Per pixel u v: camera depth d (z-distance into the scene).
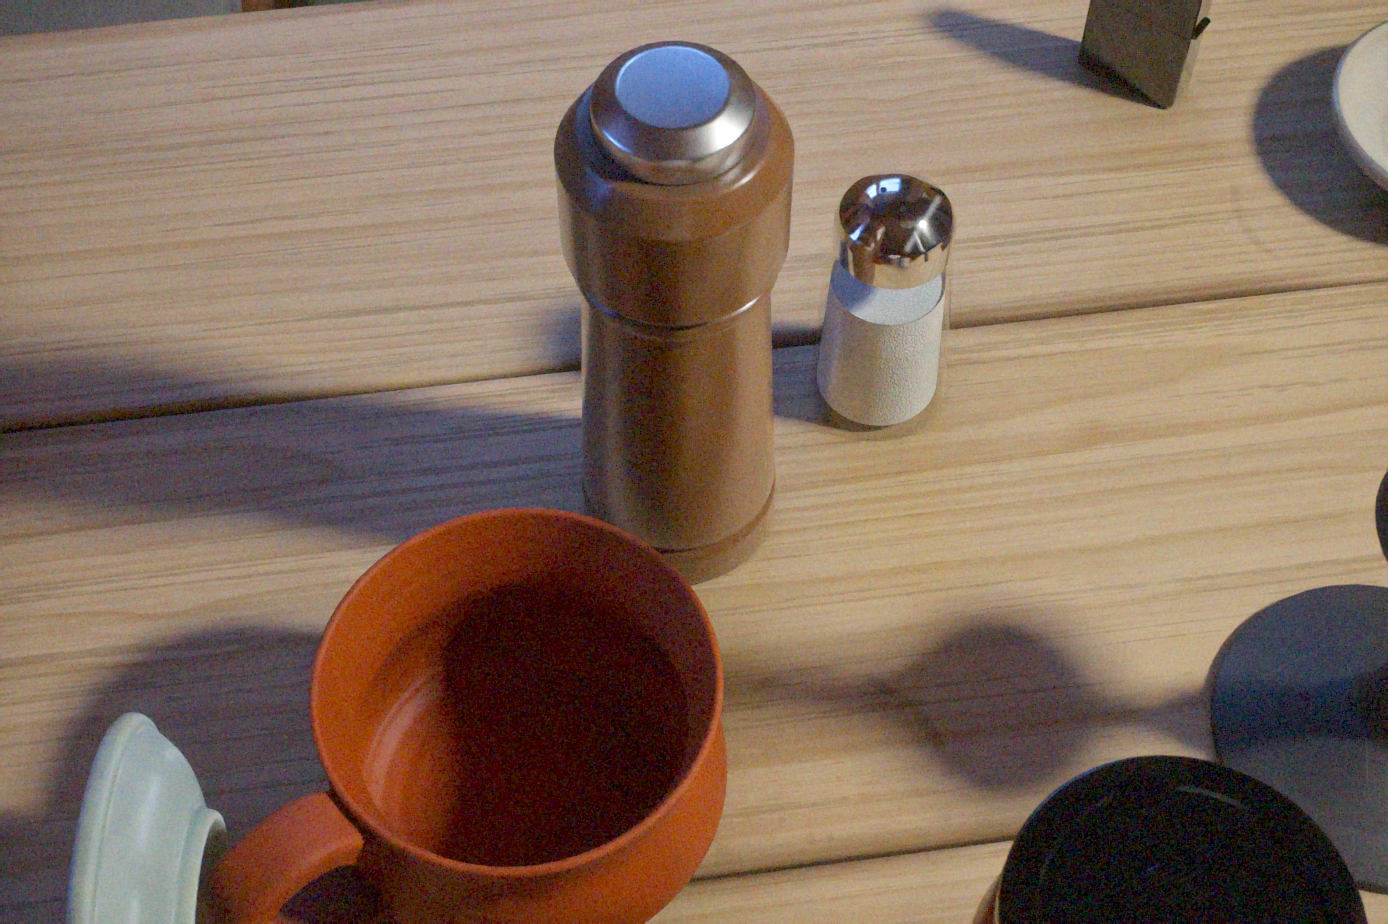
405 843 0.482
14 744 0.572
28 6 1.113
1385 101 0.695
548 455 0.625
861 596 0.598
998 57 0.718
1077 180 0.687
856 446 0.627
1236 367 0.644
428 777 0.561
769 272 0.499
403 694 0.569
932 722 0.576
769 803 0.562
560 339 0.650
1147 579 0.601
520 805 0.556
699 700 0.513
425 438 0.629
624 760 0.564
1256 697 0.573
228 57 0.718
